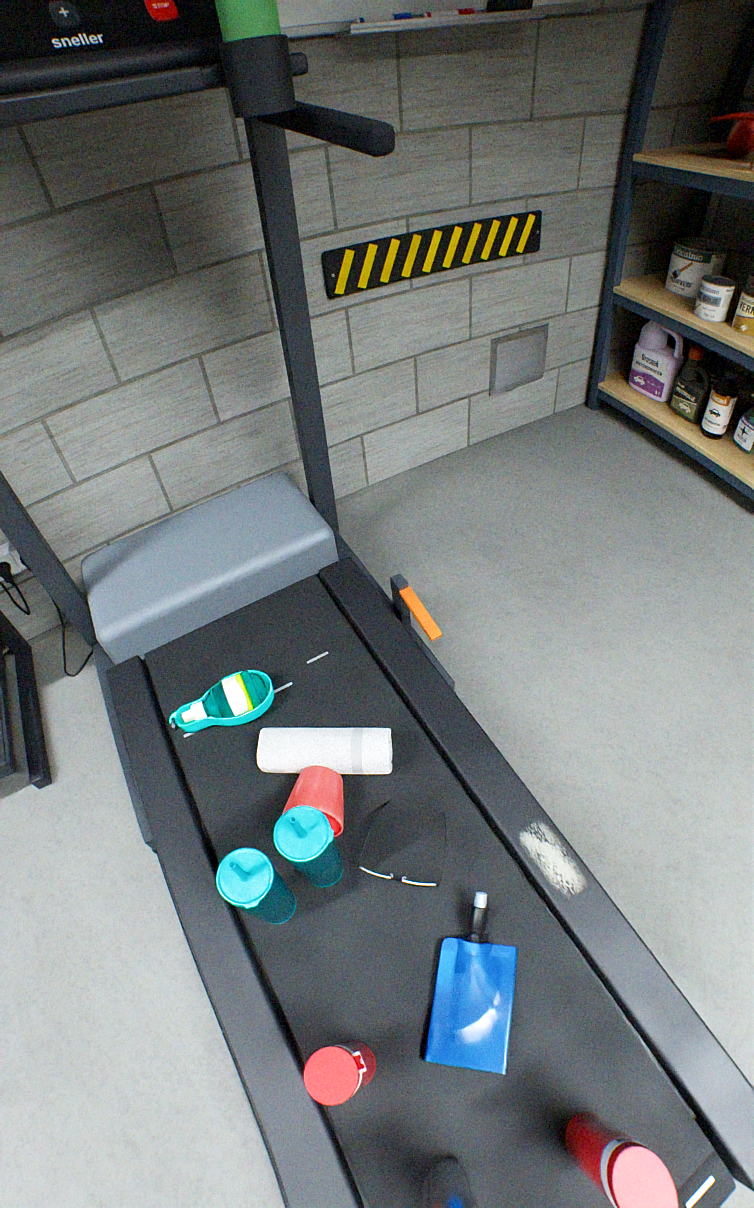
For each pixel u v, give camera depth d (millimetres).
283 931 869
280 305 1029
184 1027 892
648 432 1920
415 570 1570
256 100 569
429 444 1832
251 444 1509
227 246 1123
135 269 1061
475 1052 710
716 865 988
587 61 1170
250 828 991
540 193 1374
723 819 1044
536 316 1675
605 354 1852
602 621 1401
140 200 973
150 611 1244
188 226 1054
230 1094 819
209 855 957
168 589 1273
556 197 1403
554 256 1544
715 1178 606
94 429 1253
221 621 1314
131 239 1016
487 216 1358
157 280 1101
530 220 1403
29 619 1492
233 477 1550
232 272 1170
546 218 1439
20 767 1267
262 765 1007
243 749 1096
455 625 1436
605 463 1815
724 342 1399
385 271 1328
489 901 874
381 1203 620
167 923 1019
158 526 1424
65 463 1268
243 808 1017
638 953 780
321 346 1412
